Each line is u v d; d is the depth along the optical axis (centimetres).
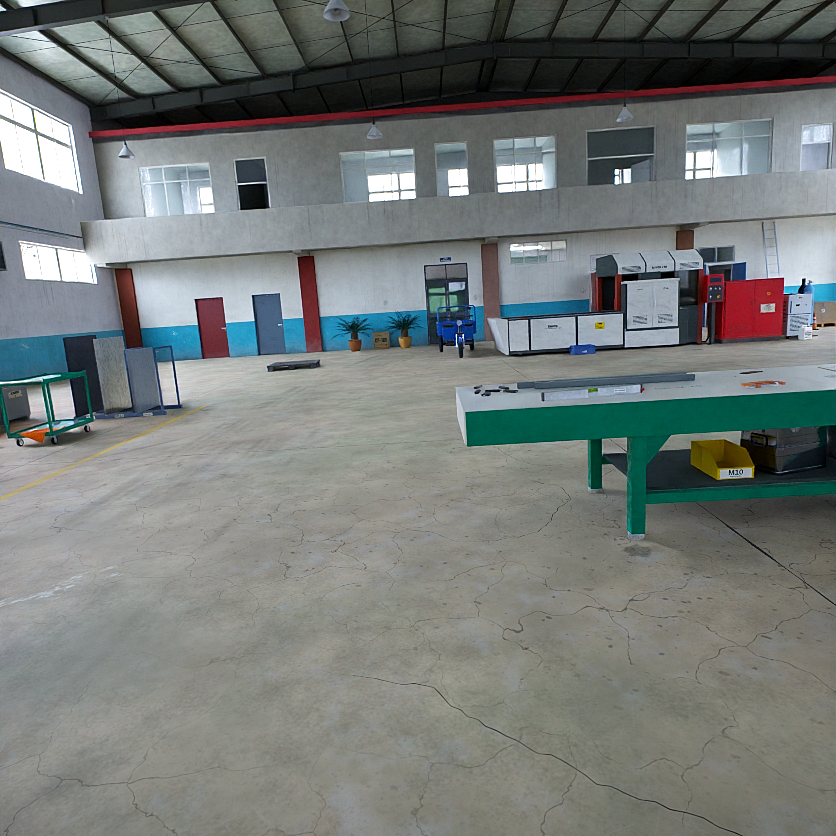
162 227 1861.7
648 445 328.3
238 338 2076.3
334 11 805.7
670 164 1945.1
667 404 318.6
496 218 1839.2
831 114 1908.5
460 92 2352.0
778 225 1974.8
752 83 1881.0
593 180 2156.2
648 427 321.1
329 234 1856.9
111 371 906.0
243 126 1946.2
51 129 1768.3
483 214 1837.7
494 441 324.0
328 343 2074.1
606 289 1602.1
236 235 1862.4
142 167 1978.4
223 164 1969.4
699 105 1910.4
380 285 2033.9
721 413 319.0
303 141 1951.6
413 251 2010.9
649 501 332.2
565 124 1928.0
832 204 1814.4
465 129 1936.1
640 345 1425.8
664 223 1833.3
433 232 1850.3
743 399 317.3
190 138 1956.0
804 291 1455.5
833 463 357.9
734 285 1398.6
